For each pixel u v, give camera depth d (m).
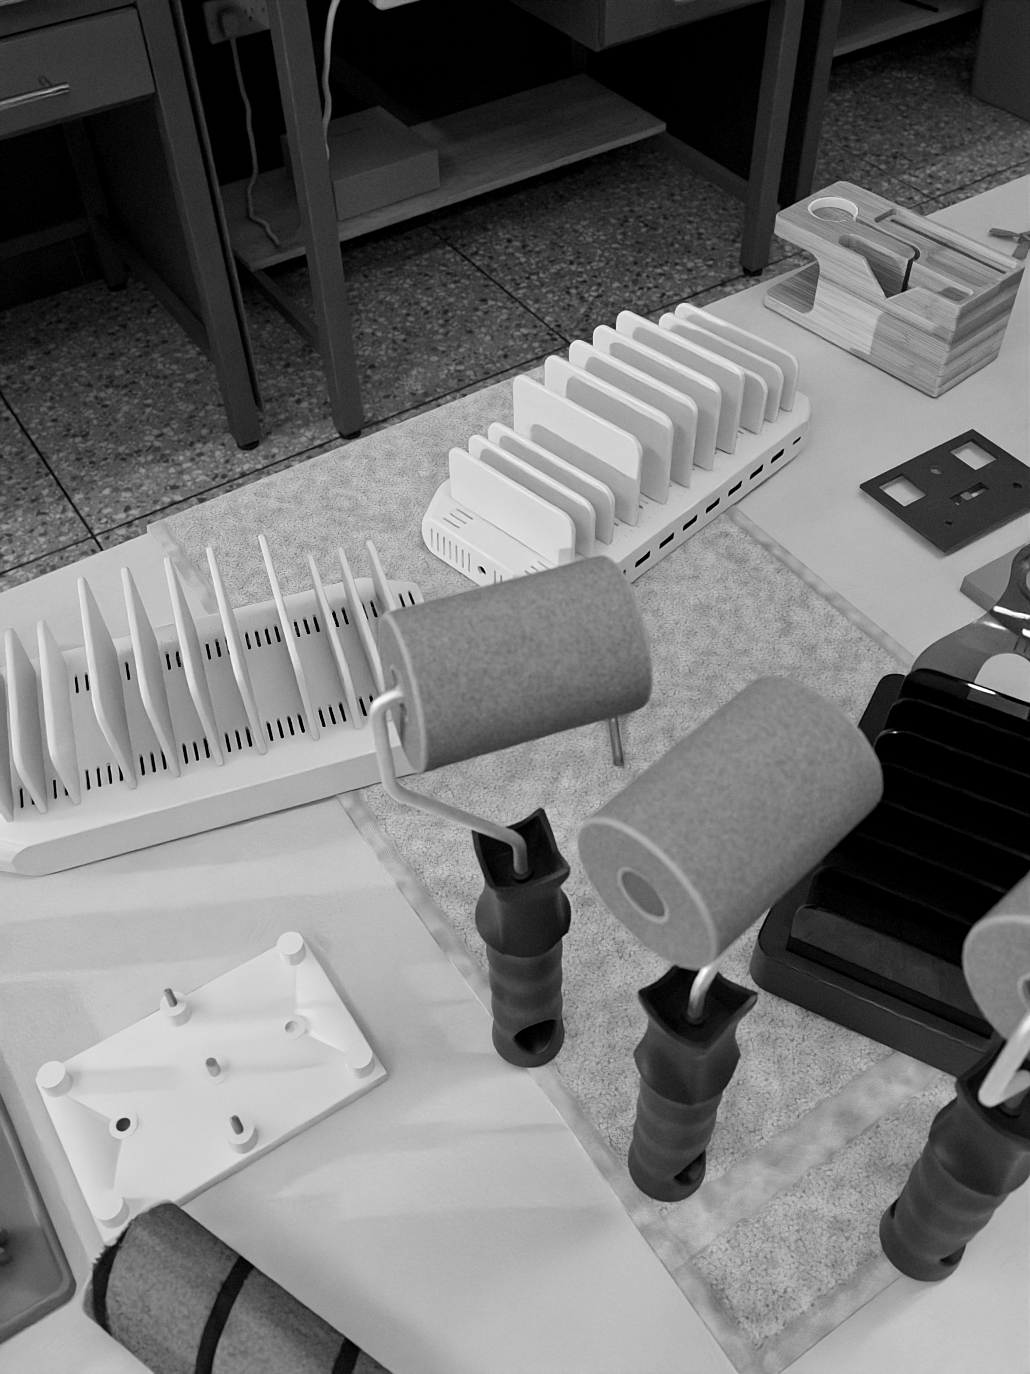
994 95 2.837
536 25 2.633
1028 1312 0.492
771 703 0.338
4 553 1.947
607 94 2.556
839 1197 0.518
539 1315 0.495
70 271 2.412
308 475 0.823
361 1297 0.500
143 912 0.618
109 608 0.756
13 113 1.568
